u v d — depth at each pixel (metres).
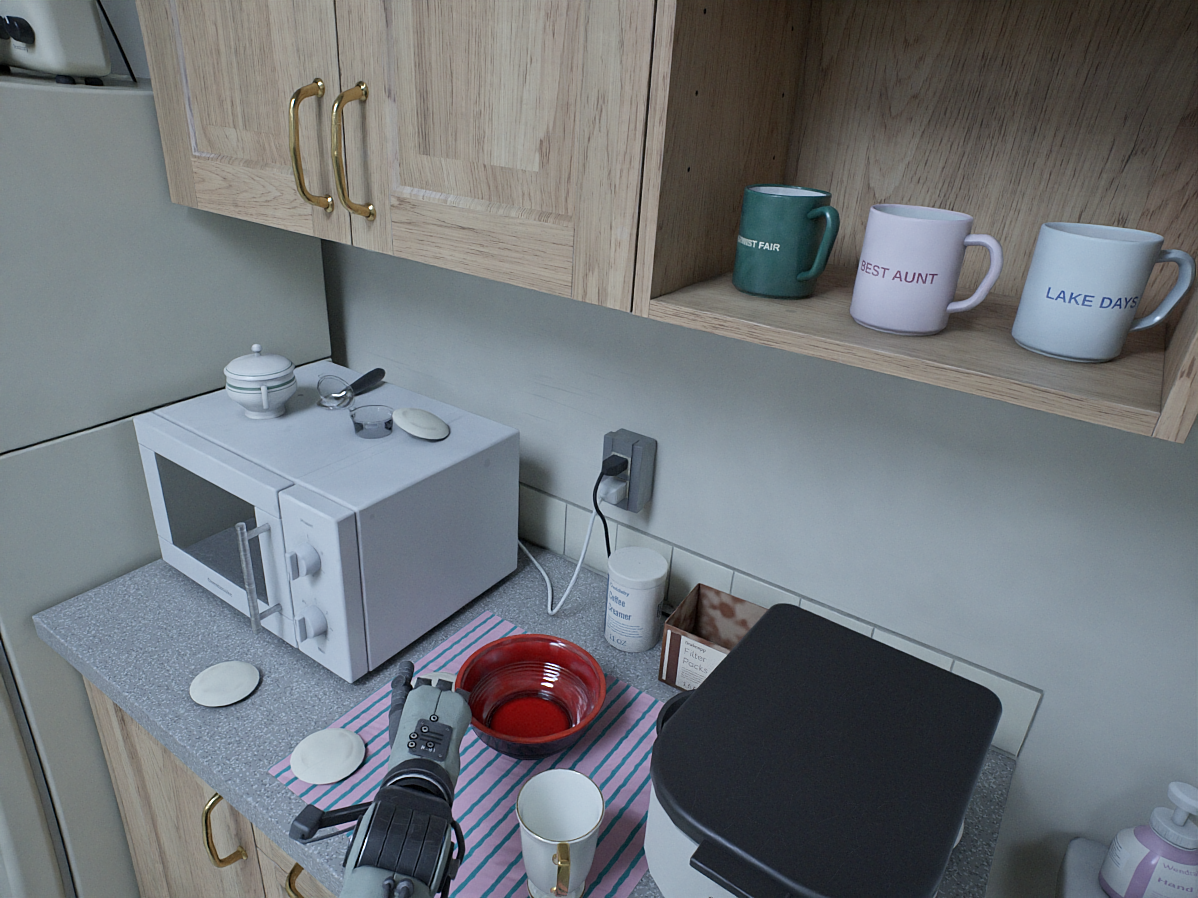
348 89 0.841
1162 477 0.819
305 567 0.963
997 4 0.745
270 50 0.921
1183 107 0.697
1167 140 0.708
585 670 1.024
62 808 1.299
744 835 0.495
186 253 1.204
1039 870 1.046
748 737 0.569
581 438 1.264
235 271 1.280
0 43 1.095
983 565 0.957
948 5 0.767
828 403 1.004
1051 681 0.954
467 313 1.321
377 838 0.589
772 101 0.828
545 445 1.316
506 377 1.317
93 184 1.070
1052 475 0.879
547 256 0.783
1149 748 0.916
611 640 1.152
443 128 0.809
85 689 1.267
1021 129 0.765
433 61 0.788
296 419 1.178
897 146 0.833
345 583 0.974
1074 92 0.733
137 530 1.265
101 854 1.385
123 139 1.085
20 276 1.030
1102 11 0.707
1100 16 0.708
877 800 0.524
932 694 0.619
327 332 1.466
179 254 1.195
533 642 1.053
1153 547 0.844
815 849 0.488
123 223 1.116
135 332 1.173
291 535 1.000
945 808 0.521
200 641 1.118
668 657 1.069
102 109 1.054
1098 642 0.908
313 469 1.039
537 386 1.283
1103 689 0.922
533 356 1.267
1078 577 0.898
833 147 0.871
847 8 0.818
